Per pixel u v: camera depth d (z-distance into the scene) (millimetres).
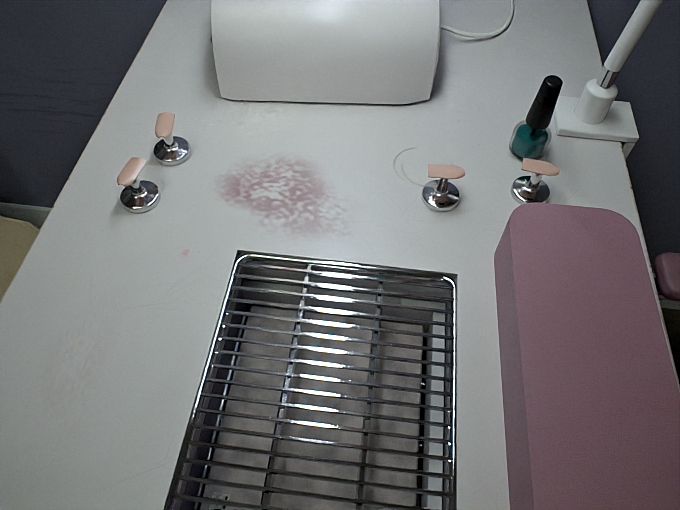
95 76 954
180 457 339
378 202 459
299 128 508
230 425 405
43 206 1287
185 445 344
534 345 336
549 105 442
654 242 1128
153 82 543
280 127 509
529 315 348
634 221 452
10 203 1292
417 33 480
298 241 434
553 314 349
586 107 497
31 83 985
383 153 492
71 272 414
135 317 393
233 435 401
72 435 345
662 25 760
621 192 470
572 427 307
